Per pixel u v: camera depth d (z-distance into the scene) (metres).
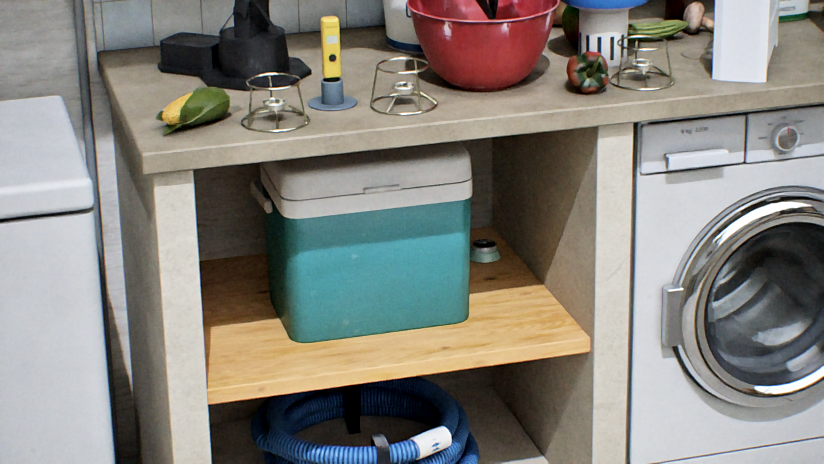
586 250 3.559
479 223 4.140
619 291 3.551
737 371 3.724
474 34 3.368
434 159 3.531
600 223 3.491
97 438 3.385
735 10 3.464
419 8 3.547
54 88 3.778
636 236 3.593
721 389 3.707
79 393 3.346
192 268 3.300
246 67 3.526
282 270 3.585
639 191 3.559
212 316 3.715
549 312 3.705
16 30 3.718
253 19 3.528
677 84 3.494
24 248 3.227
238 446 4.024
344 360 3.516
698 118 3.547
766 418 3.816
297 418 3.982
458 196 3.561
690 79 3.522
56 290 3.269
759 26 3.462
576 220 3.596
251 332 3.641
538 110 3.360
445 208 3.564
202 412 3.400
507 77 3.441
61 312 3.285
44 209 3.210
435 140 3.316
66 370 3.324
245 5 3.498
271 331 3.643
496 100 3.419
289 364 3.504
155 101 3.450
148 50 3.770
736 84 3.488
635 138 3.538
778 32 3.818
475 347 3.560
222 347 3.579
